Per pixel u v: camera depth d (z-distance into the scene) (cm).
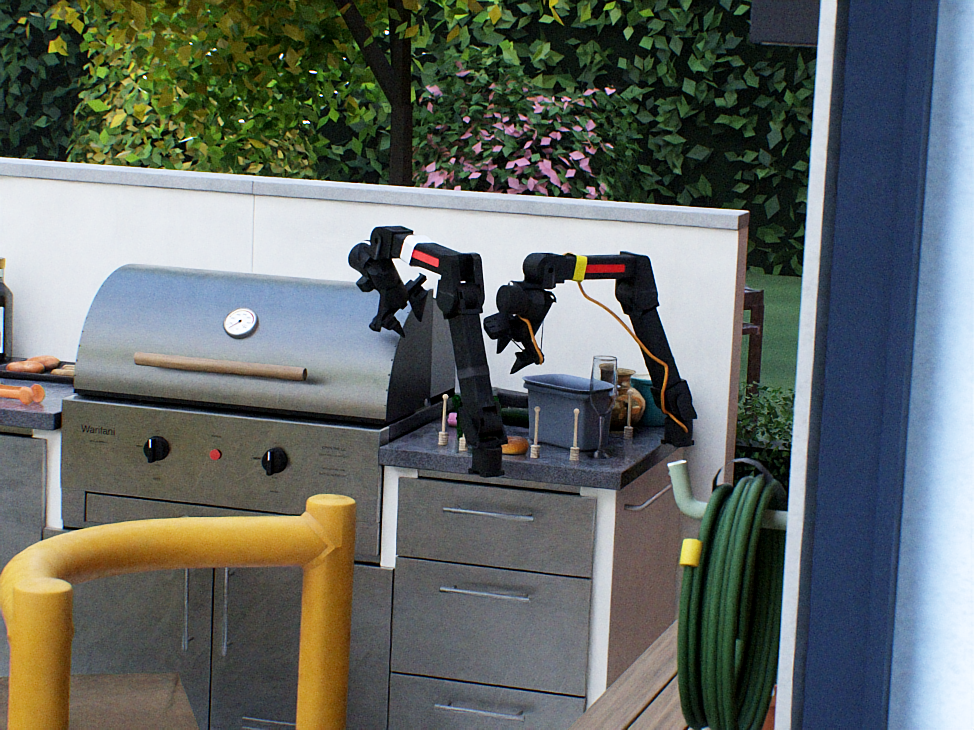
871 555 259.2
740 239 565.6
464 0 1013.8
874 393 256.8
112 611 553.4
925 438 260.4
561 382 545.6
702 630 275.7
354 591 534.8
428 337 554.9
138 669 553.3
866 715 260.2
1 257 613.5
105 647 555.2
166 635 550.1
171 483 544.4
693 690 278.5
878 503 256.8
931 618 262.7
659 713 383.5
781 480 597.8
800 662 267.7
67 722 332.0
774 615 299.3
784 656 268.2
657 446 540.6
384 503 532.2
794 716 268.7
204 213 603.3
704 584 276.7
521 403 566.2
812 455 264.3
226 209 601.4
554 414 533.9
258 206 598.7
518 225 579.2
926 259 257.9
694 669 277.1
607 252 573.5
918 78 249.8
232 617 544.6
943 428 259.6
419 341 549.2
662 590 565.7
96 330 554.5
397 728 536.0
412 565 529.9
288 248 597.8
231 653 545.8
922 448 260.6
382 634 534.1
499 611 525.1
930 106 254.7
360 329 539.3
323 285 555.1
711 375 569.8
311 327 542.2
